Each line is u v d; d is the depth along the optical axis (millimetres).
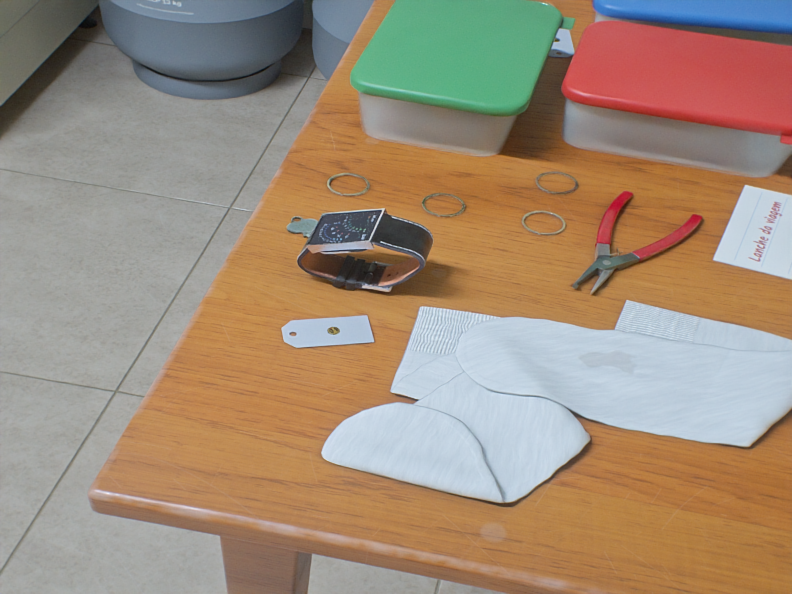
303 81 2151
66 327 1611
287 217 752
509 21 845
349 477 589
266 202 763
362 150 816
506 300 702
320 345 660
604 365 658
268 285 699
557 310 697
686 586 553
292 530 563
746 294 719
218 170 1919
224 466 590
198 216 1821
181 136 1988
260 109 2069
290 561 713
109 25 1983
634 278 725
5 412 1487
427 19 840
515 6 862
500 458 602
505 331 671
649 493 594
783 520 587
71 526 1360
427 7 854
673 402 640
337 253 726
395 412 618
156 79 2069
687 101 774
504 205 776
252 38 1943
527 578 551
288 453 599
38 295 1658
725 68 809
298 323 673
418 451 597
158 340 1602
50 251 1734
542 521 576
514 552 561
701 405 638
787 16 871
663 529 577
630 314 696
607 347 669
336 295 696
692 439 623
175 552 1340
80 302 1652
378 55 797
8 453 1437
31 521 1362
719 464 612
